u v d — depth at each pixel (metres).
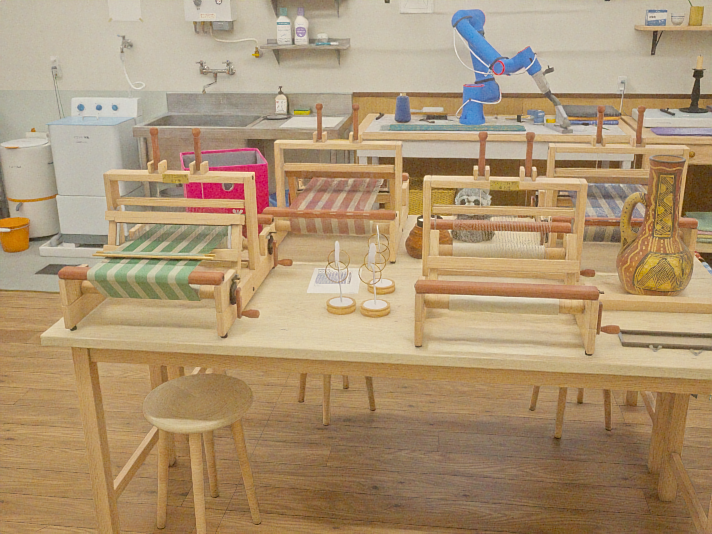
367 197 2.700
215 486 2.492
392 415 2.980
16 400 3.123
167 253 1.998
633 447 2.756
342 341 1.927
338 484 2.571
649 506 2.444
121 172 2.174
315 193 2.623
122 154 4.699
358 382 3.232
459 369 1.922
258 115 4.856
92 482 2.178
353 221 2.437
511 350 1.869
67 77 5.067
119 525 2.387
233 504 2.478
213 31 4.841
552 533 2.329
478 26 4.426
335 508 2.453
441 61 4.717
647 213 2.123
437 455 2.723
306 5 4.714
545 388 3.166
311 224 2.472
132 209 4.868
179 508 2.462
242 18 4.791
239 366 2.004
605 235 2.385
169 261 1.984
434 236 2.043
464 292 1.808
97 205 4.771
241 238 2.135
